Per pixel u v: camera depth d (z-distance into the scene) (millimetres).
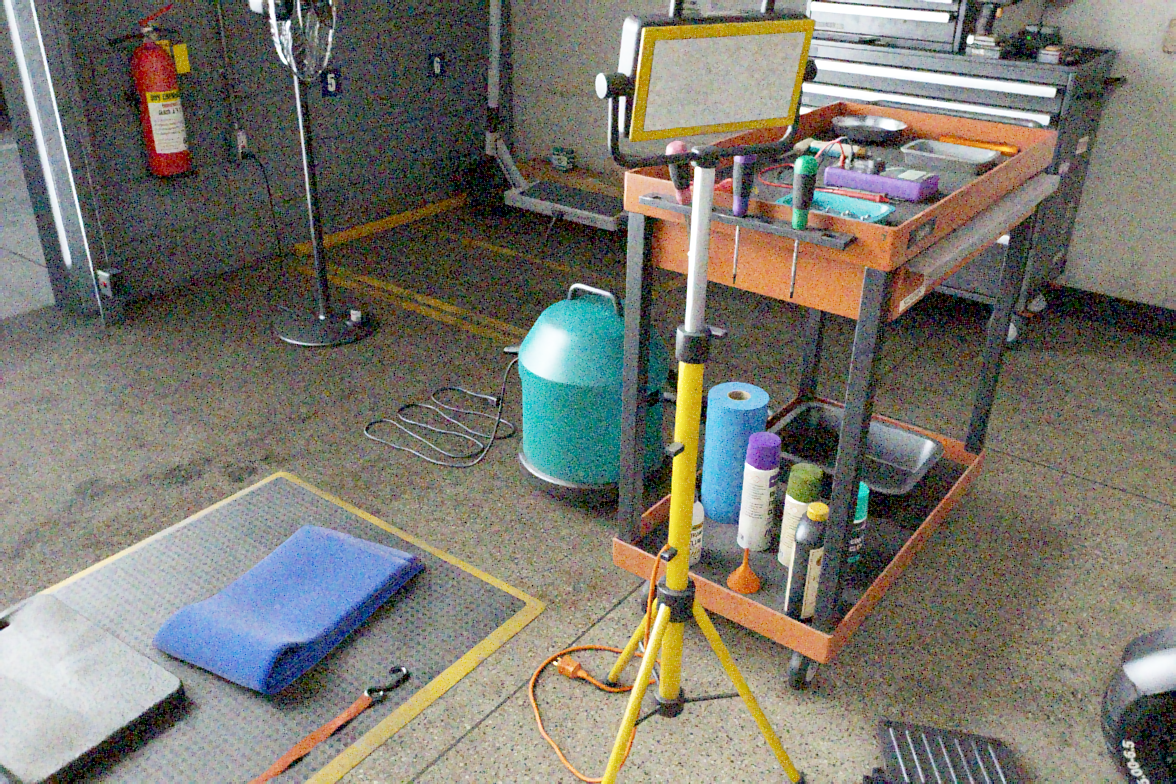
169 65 3105
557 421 2179
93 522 2220
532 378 2173
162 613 1930
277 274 3639
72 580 2020
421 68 4104
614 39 4137
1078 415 2747
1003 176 1655
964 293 3100
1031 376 2965
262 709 1710
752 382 2900
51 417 2649
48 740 1594
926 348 3135
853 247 1362
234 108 3446
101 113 3115
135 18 3114
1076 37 3094
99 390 2793
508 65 4509
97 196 3055
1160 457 2548
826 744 1674
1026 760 1650
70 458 2463
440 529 2216
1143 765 1493
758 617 1713
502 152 4088
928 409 2765
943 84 2914
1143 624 1962
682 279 3654
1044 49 2796
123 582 2014
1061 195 2976
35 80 2928
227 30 3371
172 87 3132
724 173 1756
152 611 1935
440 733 1683
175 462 2454
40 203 3159
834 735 1692
